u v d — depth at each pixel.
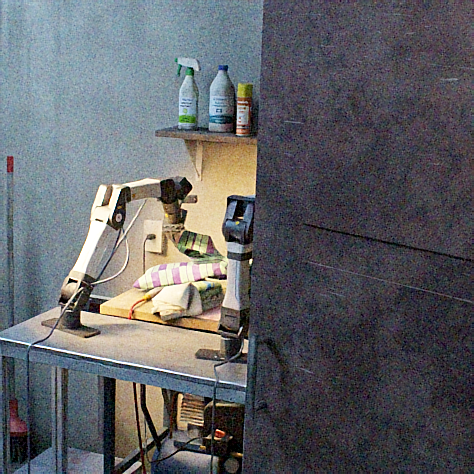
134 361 2.942
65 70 3.945
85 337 3.126
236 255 2.925
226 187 3.793
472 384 1.990
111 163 3.947
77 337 3.132
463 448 2.022
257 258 2.342
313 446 2.293
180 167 3.845
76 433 4.238
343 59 2.101
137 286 3.589
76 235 4.062
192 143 3.810
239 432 3.521
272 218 2.295
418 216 2.027
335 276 2.189
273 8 2.214
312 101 2.170
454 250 1.980
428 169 1.997
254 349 2.308
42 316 3.326
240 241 2.908
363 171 2.104
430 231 2.012
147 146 3.879
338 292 2.189
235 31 3.669
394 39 2.010
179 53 3.763
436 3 1.935
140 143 3.887
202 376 2.844
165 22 3.760
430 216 2.008
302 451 2.317
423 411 2.077
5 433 3.183
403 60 2.003
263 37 2.244
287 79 2.214
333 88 2.128
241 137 3.527
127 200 3.264
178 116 3.810
